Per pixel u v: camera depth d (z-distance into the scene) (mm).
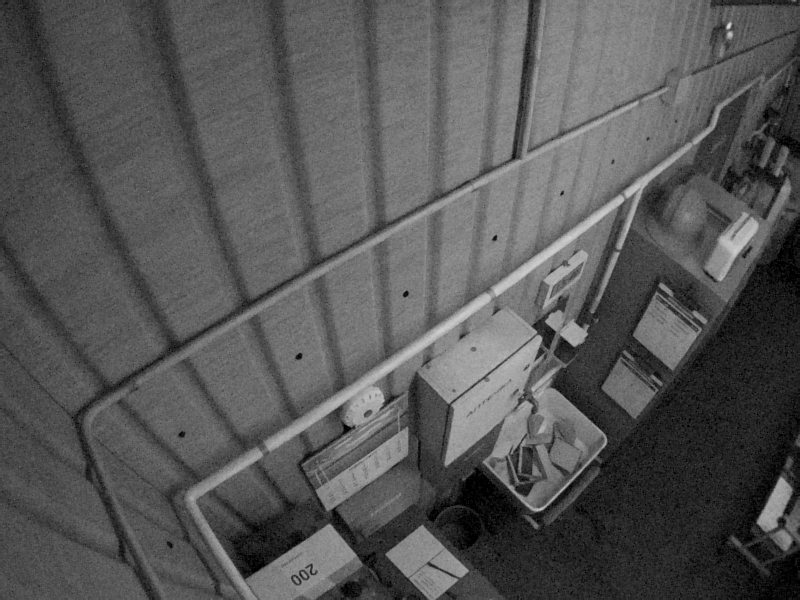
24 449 334
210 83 421
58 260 414
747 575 2064
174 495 803
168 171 451
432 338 961
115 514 444
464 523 2506
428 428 1276
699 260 1366
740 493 2457
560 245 1117
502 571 2362
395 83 574
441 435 1222
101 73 337
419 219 747
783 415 2774
